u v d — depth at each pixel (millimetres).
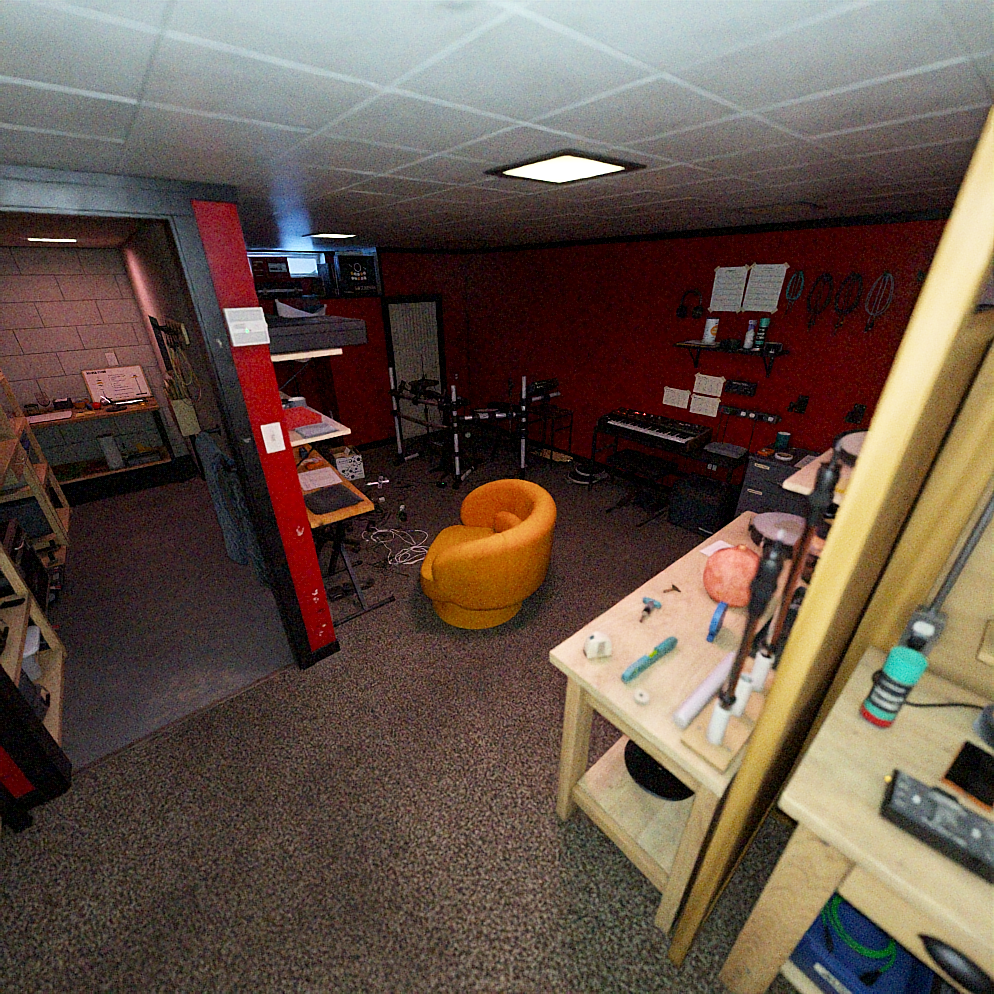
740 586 1364
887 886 754
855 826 807
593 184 1497
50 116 808
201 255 1429
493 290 4870
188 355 2525
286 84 691
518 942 1310
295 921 1360
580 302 4055
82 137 927
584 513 3658
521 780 1731
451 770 1770
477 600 2239
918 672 893
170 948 1309
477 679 2167
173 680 2188
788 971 1107
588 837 1552
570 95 751
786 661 740
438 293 5003
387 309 4673
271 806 1658
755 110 835
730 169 1312
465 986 1231
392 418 5165
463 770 1769
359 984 1237
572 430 4595
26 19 510
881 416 552
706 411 3465
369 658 2297
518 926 1343
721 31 558
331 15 511
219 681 2178
